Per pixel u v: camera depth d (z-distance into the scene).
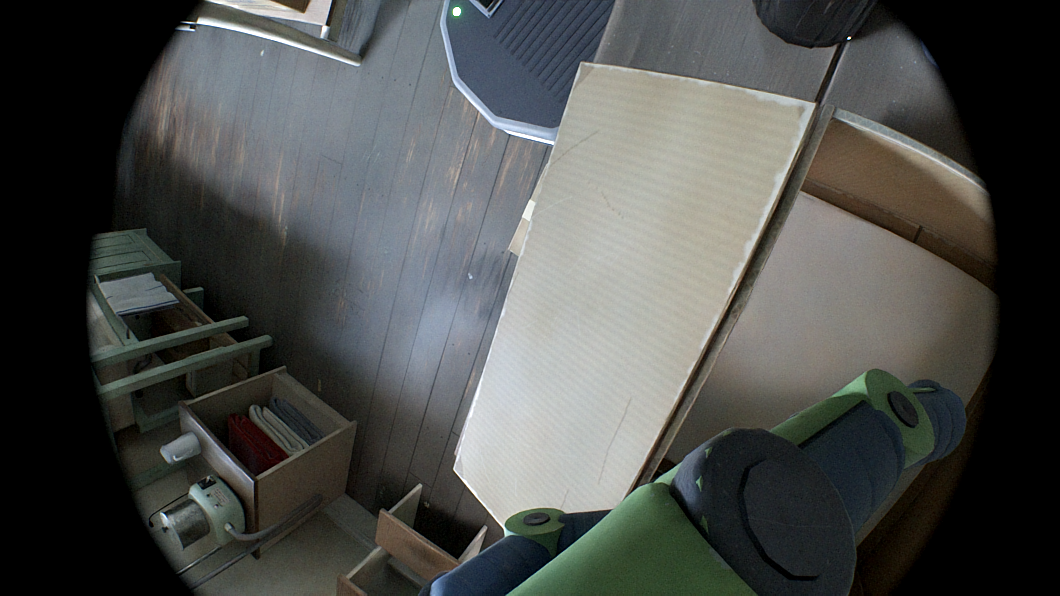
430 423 1.594
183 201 2.039
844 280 0.248
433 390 1.551
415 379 1.576
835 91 0.233
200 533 1.243
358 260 1.568
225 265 1.961
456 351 1.470
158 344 1.551
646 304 0.166
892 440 0.052
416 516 1.753
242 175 1.768
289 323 1.825
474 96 0.964
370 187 1.472
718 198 0.145
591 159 0.181
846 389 0.064
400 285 1.509
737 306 0.147
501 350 0.227
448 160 1.323
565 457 0.199
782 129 0.129
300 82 1.515
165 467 1.571
